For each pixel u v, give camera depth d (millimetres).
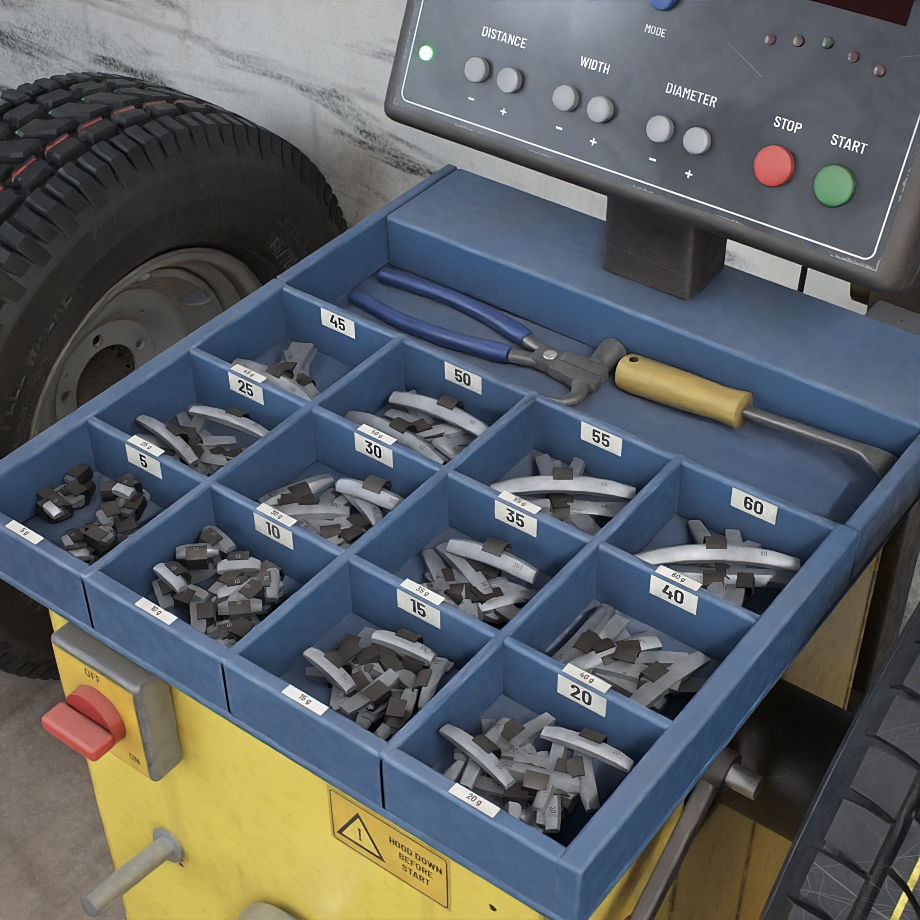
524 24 1150
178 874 1255
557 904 844
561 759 903
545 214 1326
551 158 1155
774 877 1439
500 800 902
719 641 985
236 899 1209
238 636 989
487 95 1177
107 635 1012
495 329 1272
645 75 1103
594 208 1916
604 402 1206
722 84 1072
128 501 1080
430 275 1332
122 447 1103
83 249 1737
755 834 1307
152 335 2091
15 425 1762
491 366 1243
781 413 1174
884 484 1052
